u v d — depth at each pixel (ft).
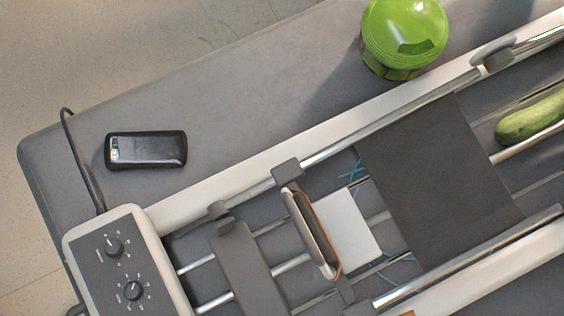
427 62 3.445
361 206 3.524
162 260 3.030
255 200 3.506
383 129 3.129
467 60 3.554
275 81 3.666
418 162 3.152
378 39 3.407
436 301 3.250
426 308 3.240
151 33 5.876
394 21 3.388
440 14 3.455
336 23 3.764
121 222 3.028
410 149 3.165
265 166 3.369
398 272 3.451
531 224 2.956
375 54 3.450
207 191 3.326
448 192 3.115
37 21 5.854
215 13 5.948
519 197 3.571
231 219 3.083
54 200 3.459
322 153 3.101
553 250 3.337
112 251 2.944
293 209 2.253
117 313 2.934
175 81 3.640
